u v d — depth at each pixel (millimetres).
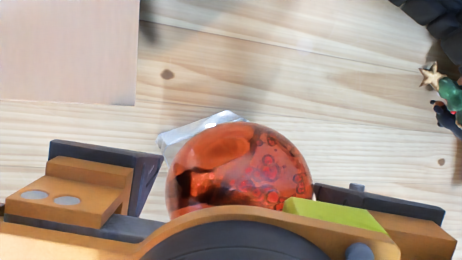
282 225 80
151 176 155
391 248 81
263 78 232
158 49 206
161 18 202
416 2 220
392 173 290
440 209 118
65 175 107
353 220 90
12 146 195
